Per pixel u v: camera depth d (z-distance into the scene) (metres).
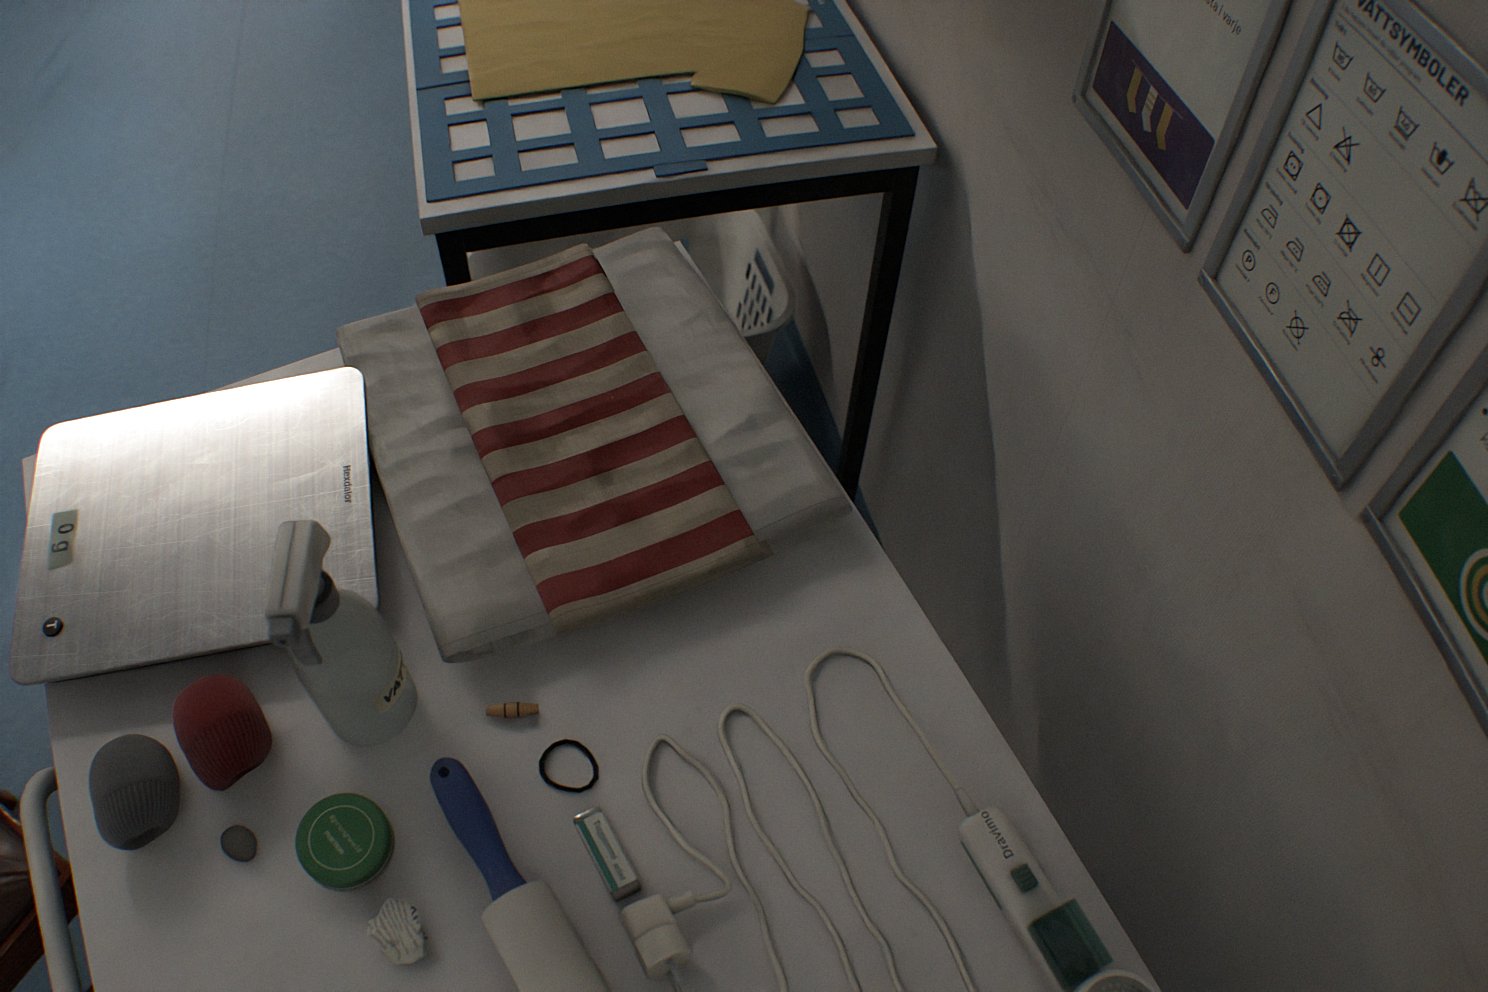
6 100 2.825
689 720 0.847
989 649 1.489
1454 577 0.636
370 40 2.931
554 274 1.082
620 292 1.075
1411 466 0.655
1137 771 1.119
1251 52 0.732
